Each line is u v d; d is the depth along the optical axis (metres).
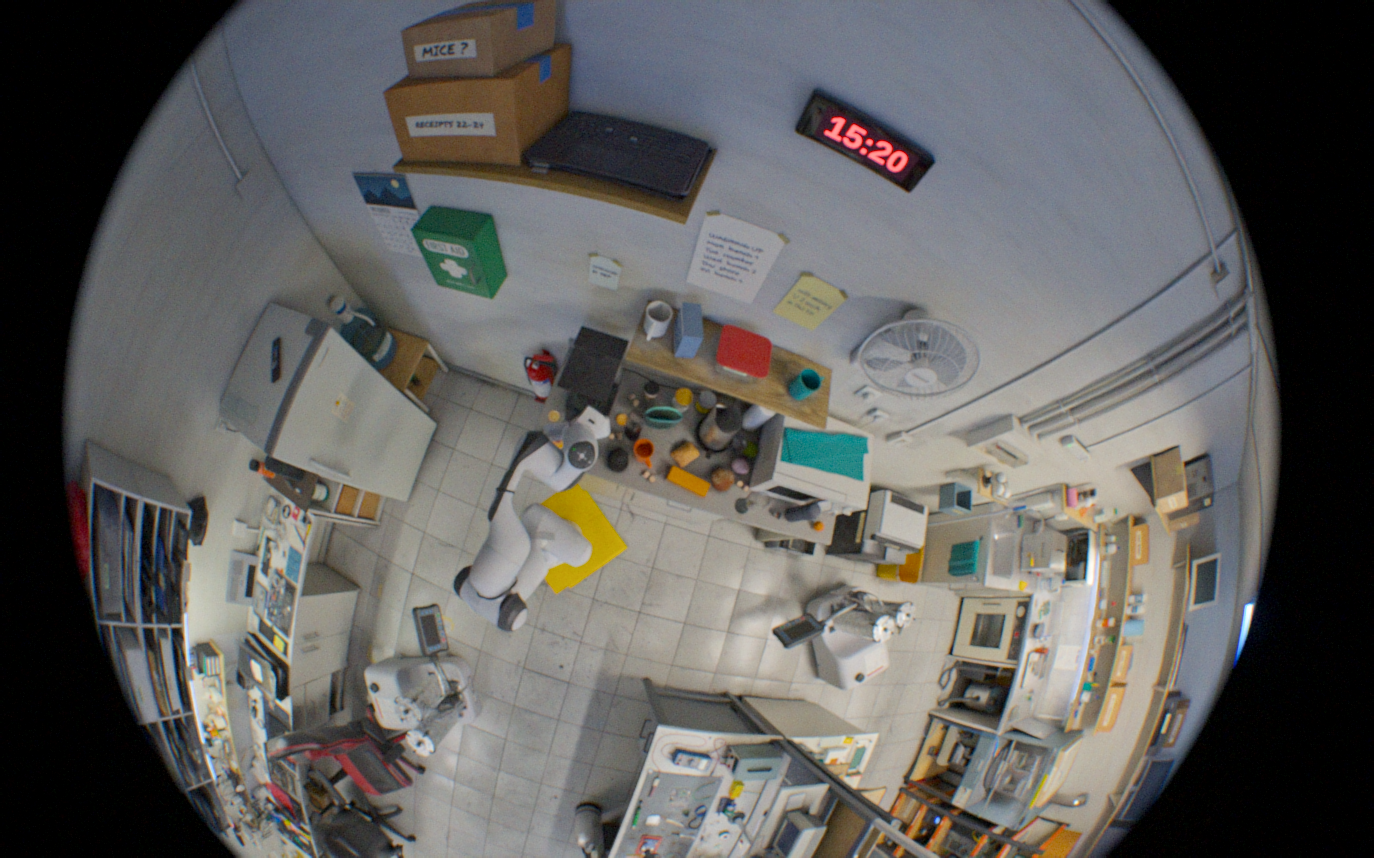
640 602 2.235
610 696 2.008
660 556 2.345
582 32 0.431
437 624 1.667
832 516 1.668
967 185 0.502
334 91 0.451
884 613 1.882
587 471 1.532
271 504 1.226
